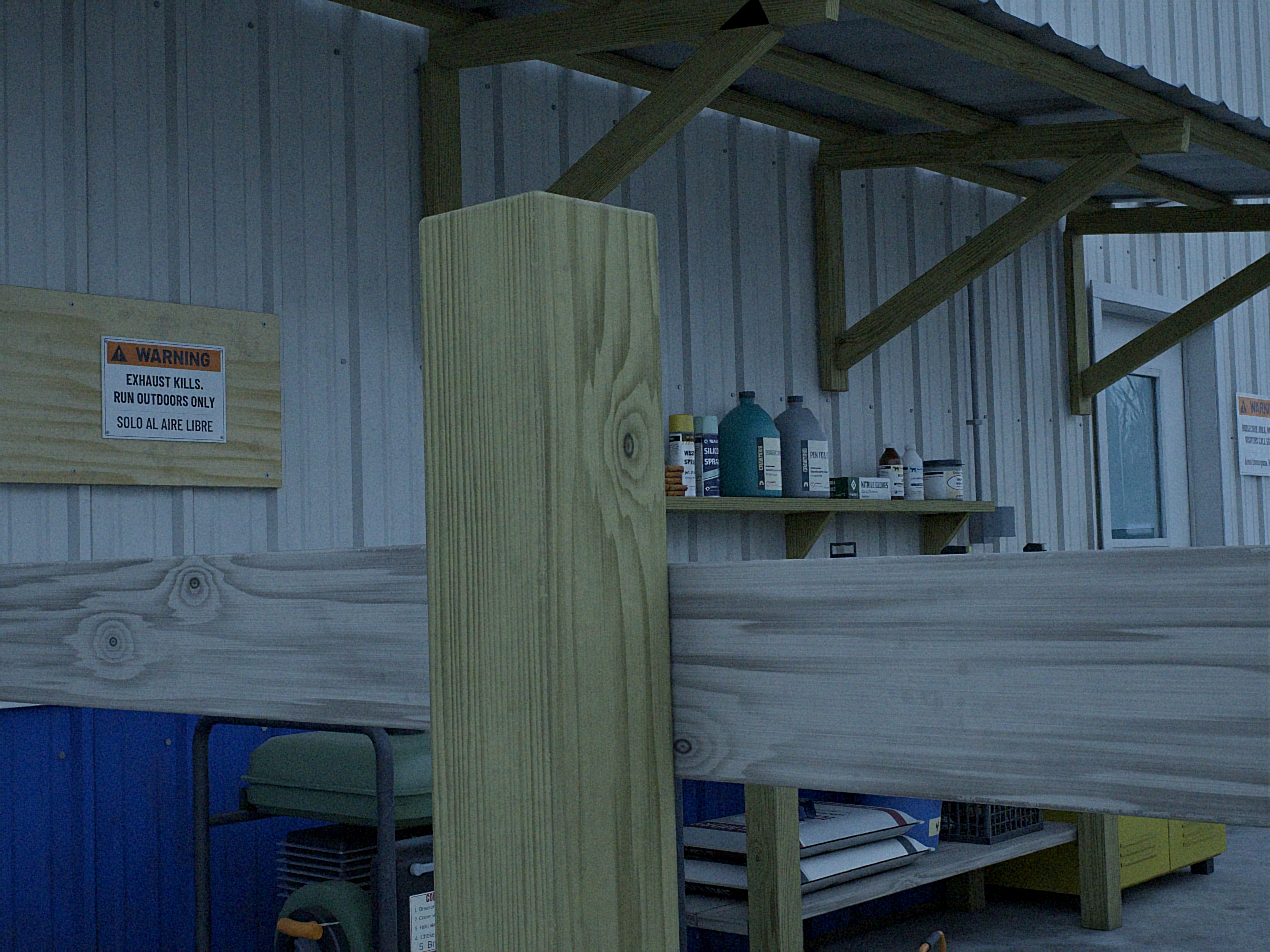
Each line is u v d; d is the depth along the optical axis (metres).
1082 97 4.083
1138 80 4.045
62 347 3.192
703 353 4.658
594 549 1.001
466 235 1.023
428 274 1.046
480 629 1.007
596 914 0.984
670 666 1.046
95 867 3.209
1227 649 0.810
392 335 3.840
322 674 1.292
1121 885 5.217
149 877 3.304
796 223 5.015
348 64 3.779
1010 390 5.893
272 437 3.535
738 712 1.014
